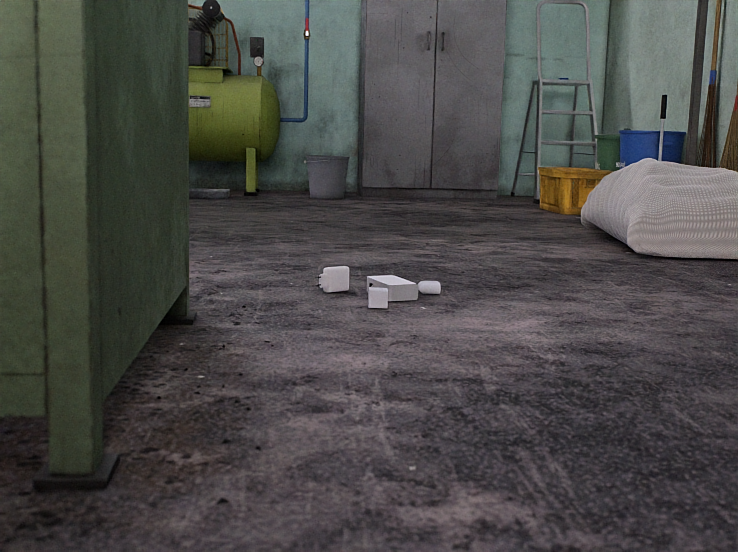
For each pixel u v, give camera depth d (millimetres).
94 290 1019
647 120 5631
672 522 975
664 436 1259
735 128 4401
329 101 6269
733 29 4540
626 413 1361
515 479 1086
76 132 972
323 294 2298
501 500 1022
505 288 2463
